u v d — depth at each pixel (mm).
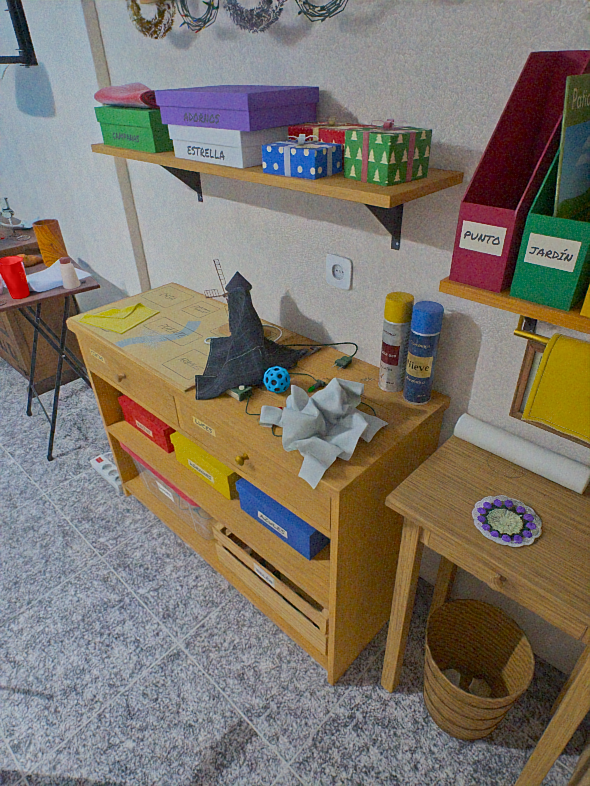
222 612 1596
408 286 1164
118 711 1361
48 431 2394
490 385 1125
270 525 1389
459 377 1174
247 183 1385
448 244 1050
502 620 1275
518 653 1240
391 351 1157
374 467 1022
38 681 1432
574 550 872
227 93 976
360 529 1122
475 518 930
